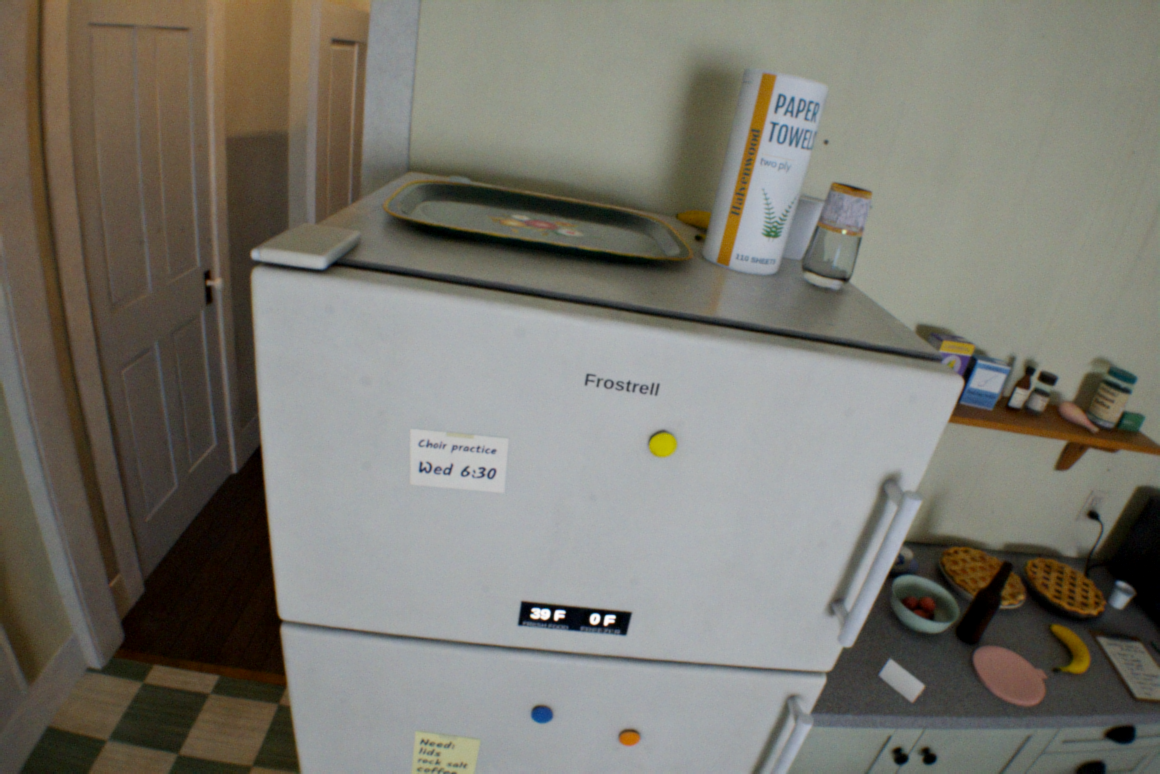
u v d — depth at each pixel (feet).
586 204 3.793
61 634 5.869
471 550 2.640
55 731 5.537
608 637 2.905
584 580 2.746
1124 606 5.700
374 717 3.080
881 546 2.544
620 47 4.094
